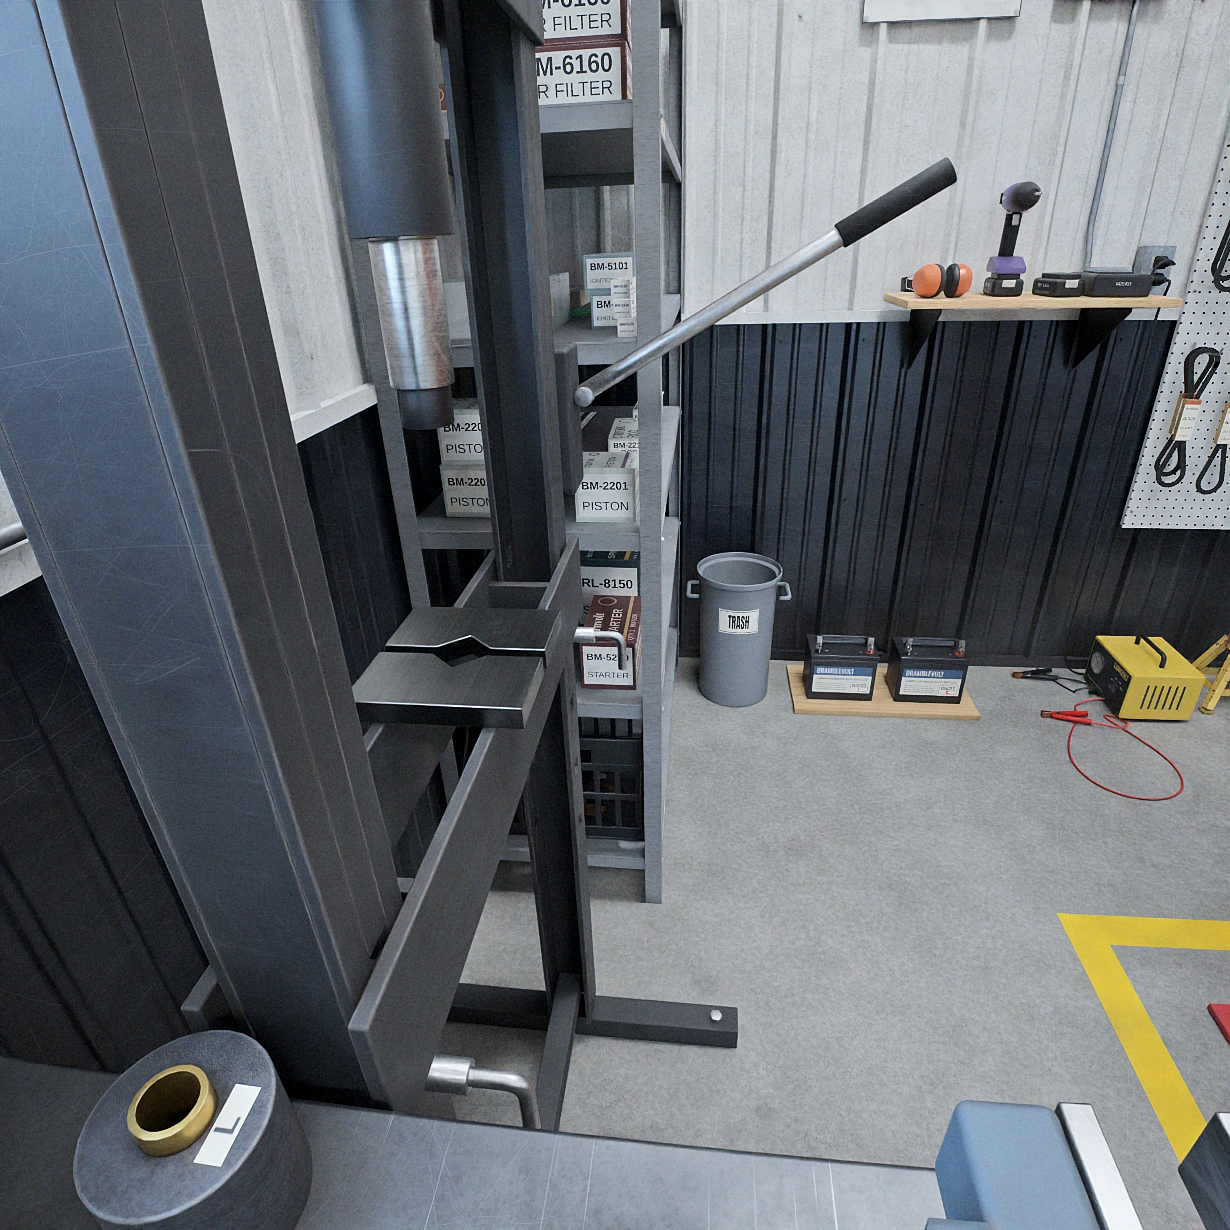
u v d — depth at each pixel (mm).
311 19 946
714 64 1764
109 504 253
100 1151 288
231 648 276
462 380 1602
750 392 2116
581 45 948
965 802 1835
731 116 1810
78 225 210
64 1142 355
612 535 1210
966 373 2020
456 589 1588
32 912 577
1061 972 1397
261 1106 304
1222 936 1447
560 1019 1210
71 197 207
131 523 255
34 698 579
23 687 569
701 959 1462
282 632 302
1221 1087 1185
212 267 251
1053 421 2049
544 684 761
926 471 2158
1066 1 1621
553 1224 321
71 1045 616
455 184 707
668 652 2303
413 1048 417
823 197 1868
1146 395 1986
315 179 976
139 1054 696
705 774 1972
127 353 227
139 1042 696
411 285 494
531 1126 462
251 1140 291
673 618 2439
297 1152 325
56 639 599
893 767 1967
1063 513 2152
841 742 2073
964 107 1735
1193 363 1845
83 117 197
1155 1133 1130
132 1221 266
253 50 831
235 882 339
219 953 367
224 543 263
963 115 1742
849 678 2189
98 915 647
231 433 265
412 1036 416
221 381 258
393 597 1274
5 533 512
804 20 1702
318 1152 350
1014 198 1628
